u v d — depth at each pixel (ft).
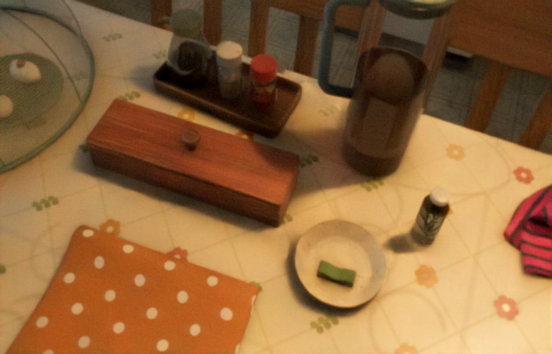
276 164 2.096
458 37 2.605
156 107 2.467
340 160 2.319
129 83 2.554
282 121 2.348
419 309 1.922
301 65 2.947
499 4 2.440
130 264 1.912
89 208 2.126
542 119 2.678
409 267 2.021
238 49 2.331
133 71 2.604
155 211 2.129
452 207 2.192
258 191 2.016
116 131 2.168
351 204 2.183
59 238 2.041
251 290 1.903
